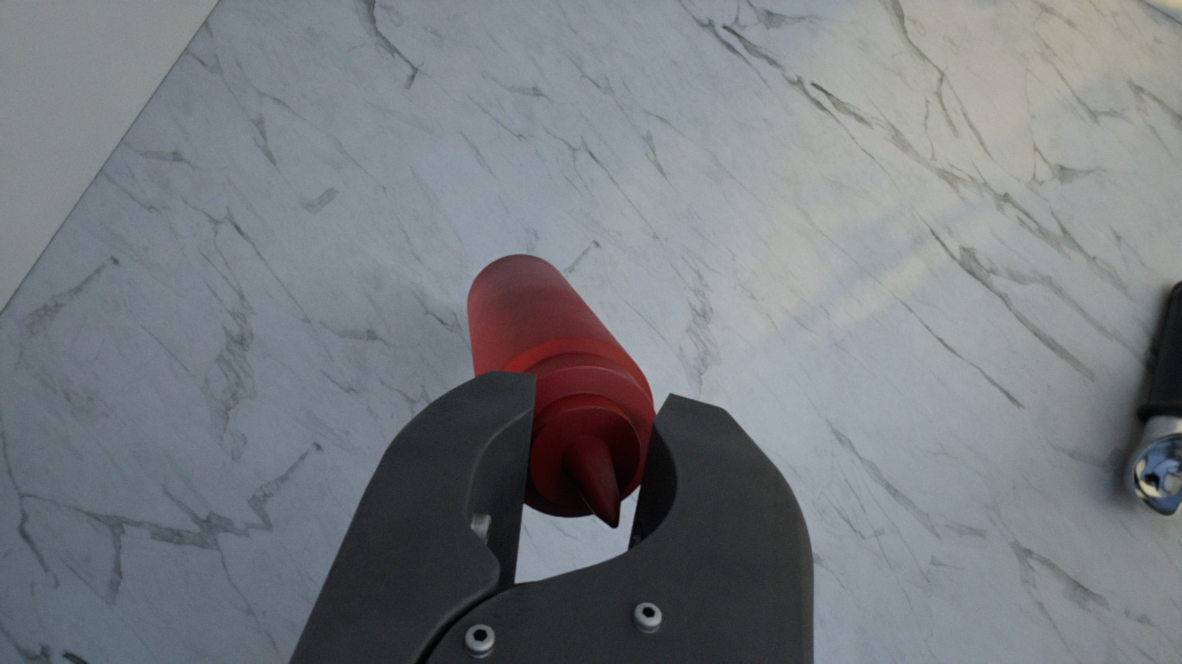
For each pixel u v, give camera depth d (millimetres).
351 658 80
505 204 488
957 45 589
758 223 522
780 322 510
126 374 423
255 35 477
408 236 471
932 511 504
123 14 399
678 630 90
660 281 499
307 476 431
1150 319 573
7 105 353
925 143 564
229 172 457
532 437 178
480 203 485
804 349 509
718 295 505
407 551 97
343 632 83
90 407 416
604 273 492
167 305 434
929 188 556
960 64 586
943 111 573
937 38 586
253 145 463
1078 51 613
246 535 418
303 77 478
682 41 539
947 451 515
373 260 463
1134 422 551
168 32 443
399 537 99
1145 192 597
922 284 538
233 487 422
